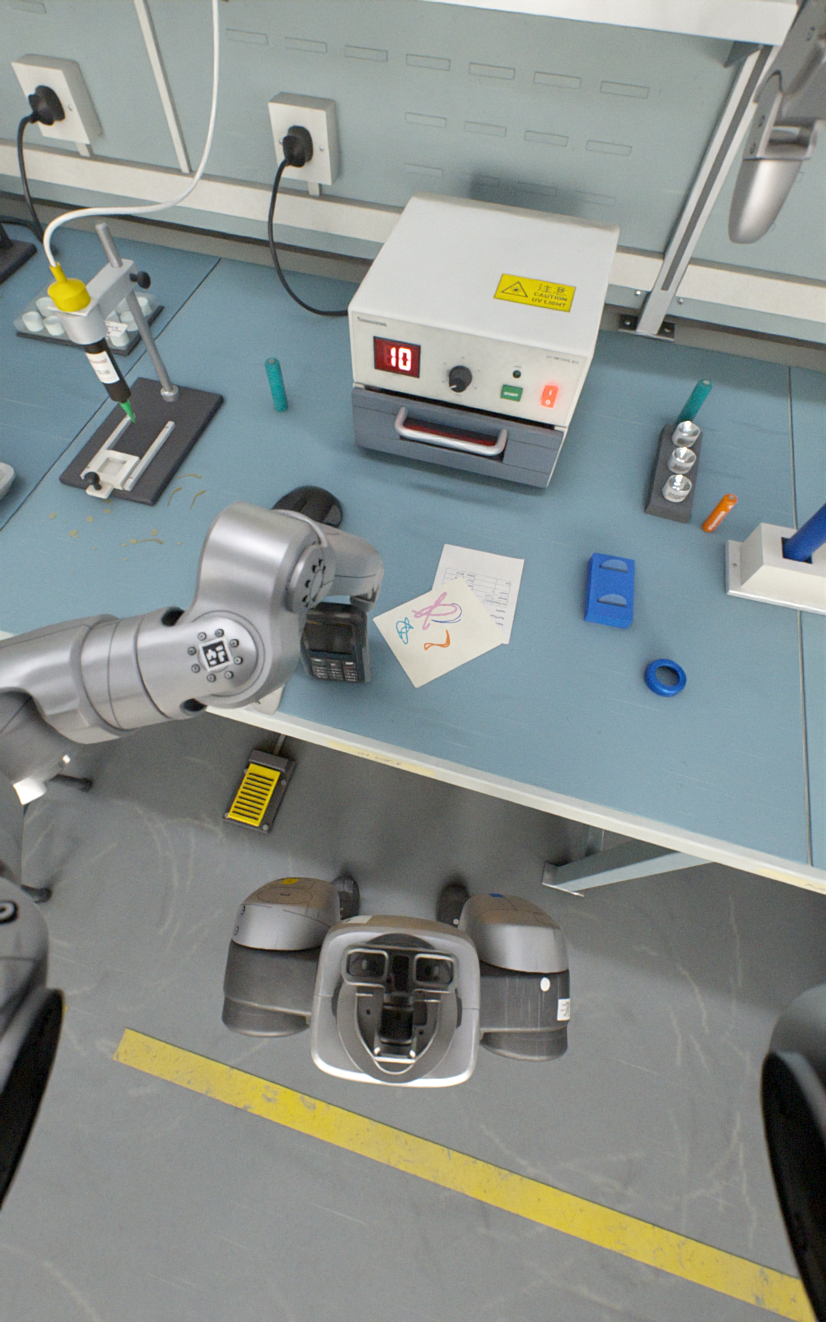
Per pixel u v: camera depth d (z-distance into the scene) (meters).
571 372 0.510
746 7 0.410
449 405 0.682
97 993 1.067
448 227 0.583
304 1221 0.924
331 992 0.426
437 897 1.156
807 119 0.238
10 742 0.271
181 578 0.582
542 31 0.578
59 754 0.293
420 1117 0.989
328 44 0.635
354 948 0.386
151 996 1.067
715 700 0.528
